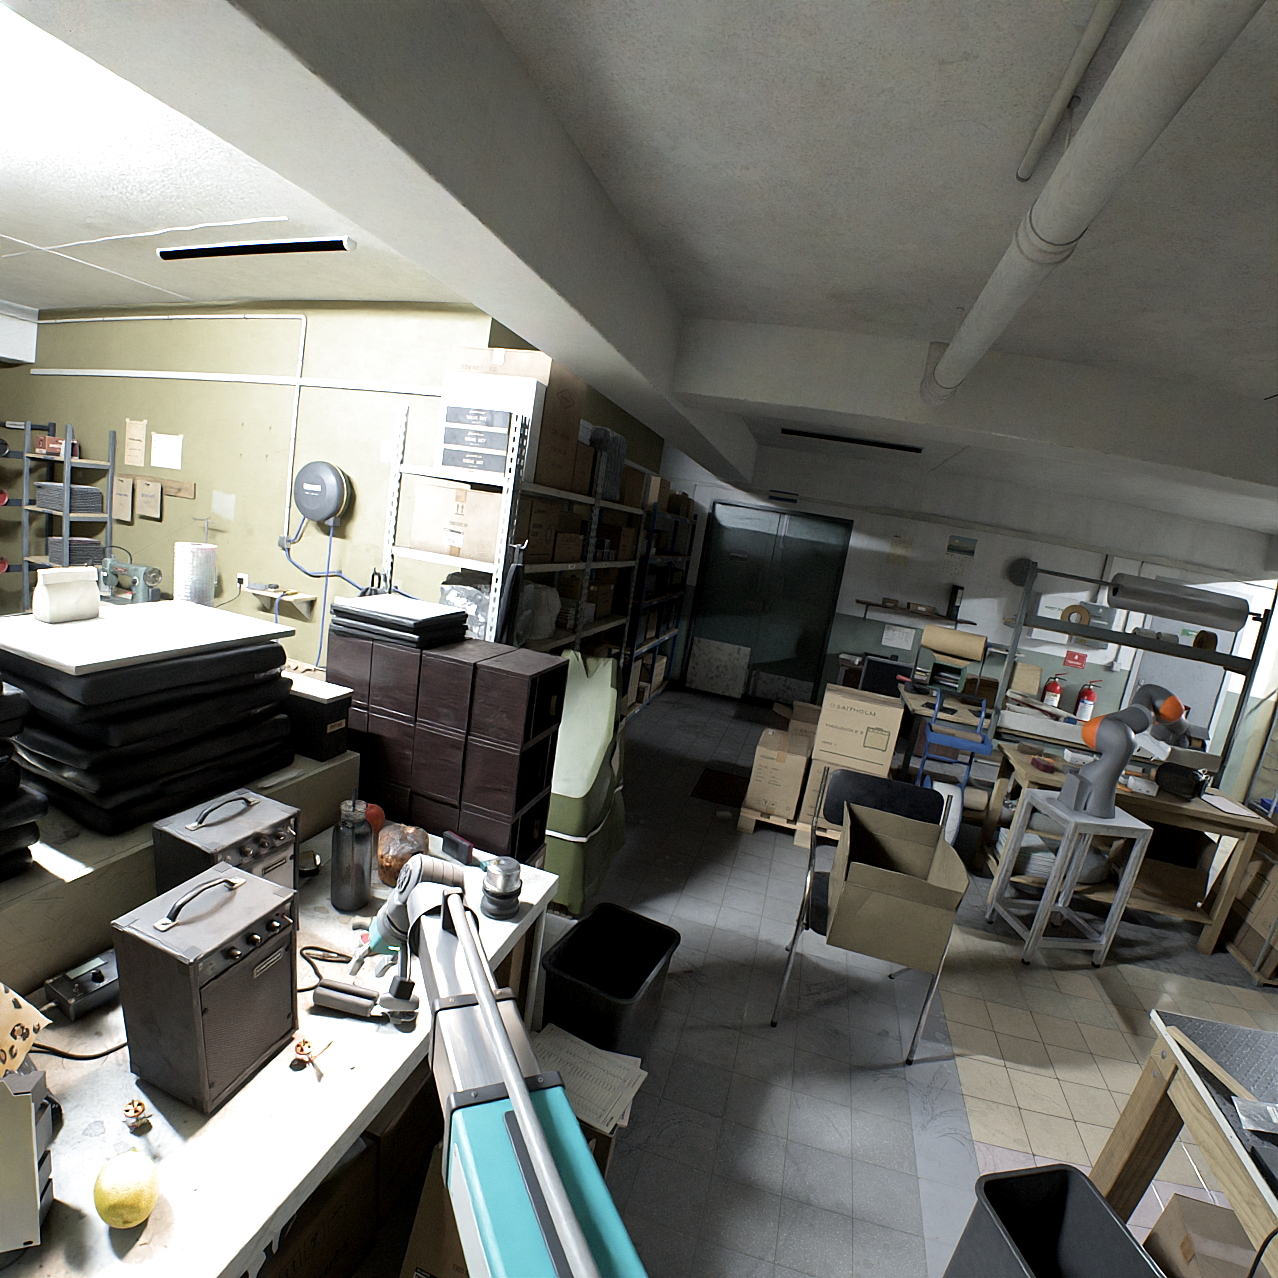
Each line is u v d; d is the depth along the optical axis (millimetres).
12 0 653
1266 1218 831
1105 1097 2040
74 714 1055
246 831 1069
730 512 6817
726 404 3103
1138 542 5678
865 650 6543
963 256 1860
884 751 3573
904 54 1089
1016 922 2950
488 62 1193
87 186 2064
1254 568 5400
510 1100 476
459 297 3131
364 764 1796
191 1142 768
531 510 2798
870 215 1740
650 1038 2135
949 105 1206
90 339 4008
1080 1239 1160
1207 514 5176
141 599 3720
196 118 960
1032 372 2584
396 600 1899
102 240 2647
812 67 1182
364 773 1801
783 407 2948
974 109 1199
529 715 1685
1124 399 2495
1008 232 1658
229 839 1034
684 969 2528
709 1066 2046
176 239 2616
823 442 5708
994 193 1489
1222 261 1483
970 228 1687
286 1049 960
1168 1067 1198
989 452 4727
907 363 2720
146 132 1678
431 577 3491
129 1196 627
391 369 3380
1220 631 5568
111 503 4108
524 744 1663
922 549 6248
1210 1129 1028
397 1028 1052
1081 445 2573
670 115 1434
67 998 896
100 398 4044
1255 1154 880
